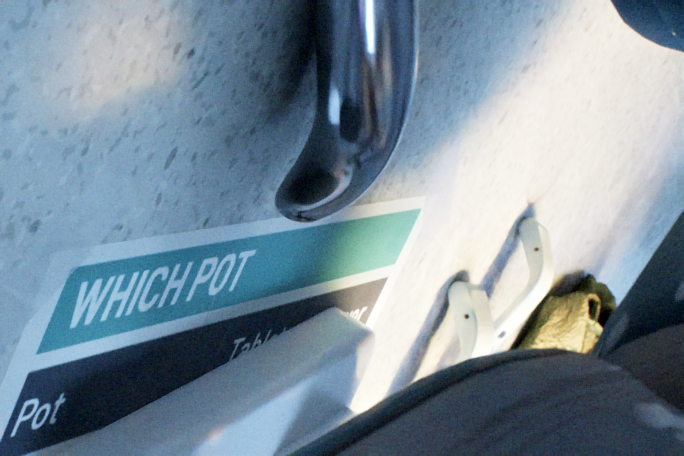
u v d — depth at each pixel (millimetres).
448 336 579
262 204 364
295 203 339
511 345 686
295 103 350
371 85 328
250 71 322
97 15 262
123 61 277
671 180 827
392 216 447
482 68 449
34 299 293
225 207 347
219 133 325
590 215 687
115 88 280
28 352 303
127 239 315
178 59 293
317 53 333
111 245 309
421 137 435
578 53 531
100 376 337
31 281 288
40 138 267
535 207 591
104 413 349
